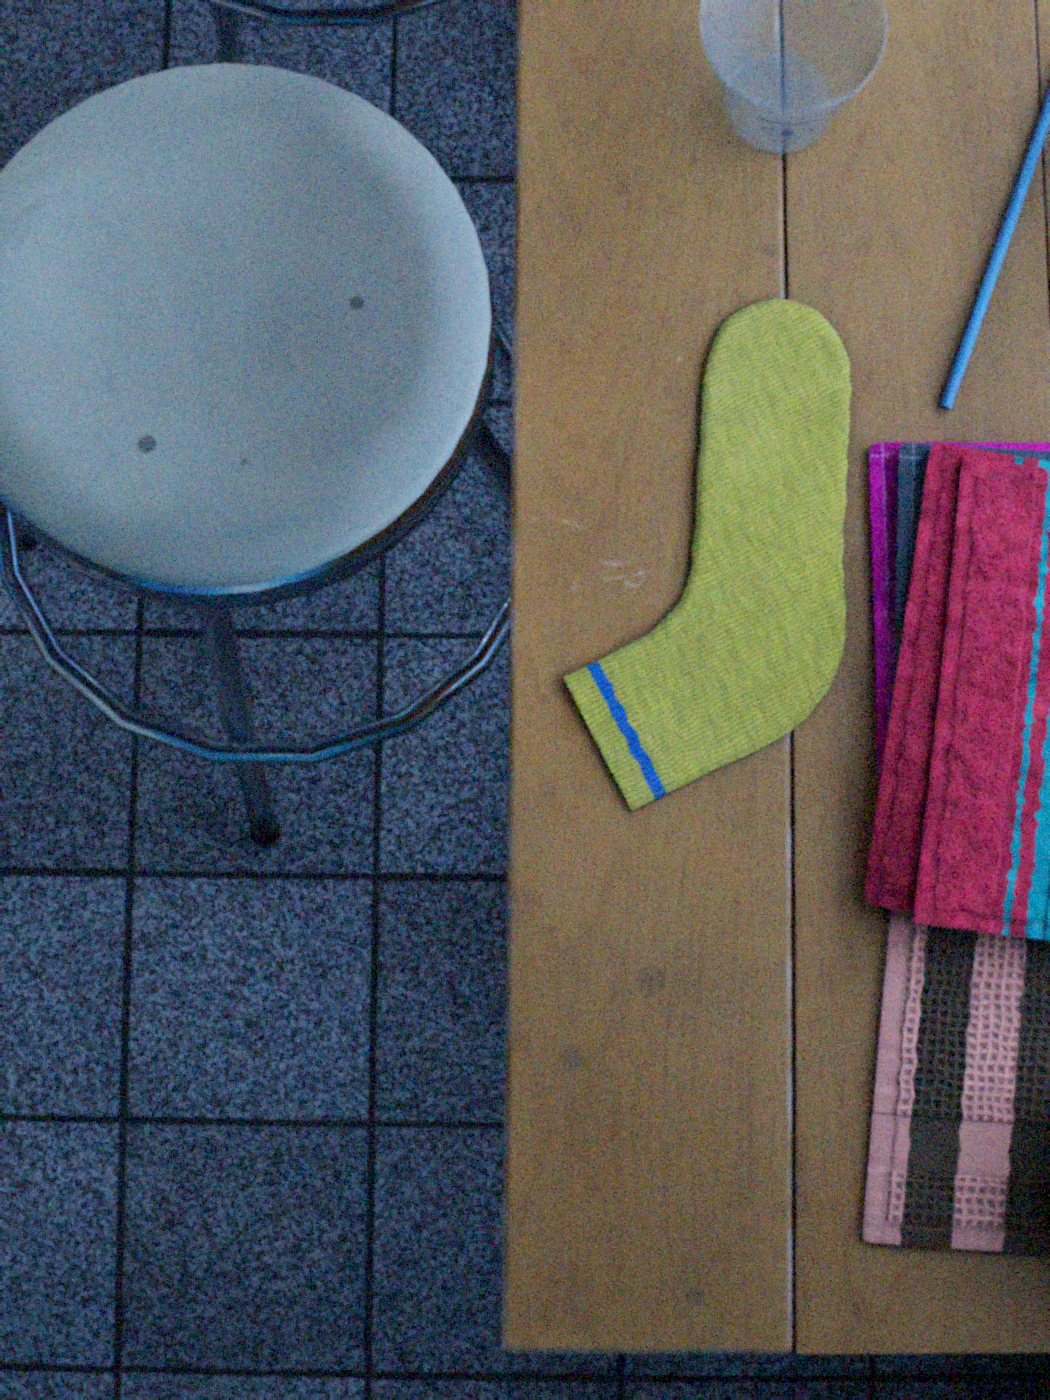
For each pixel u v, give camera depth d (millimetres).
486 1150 2321
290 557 1759
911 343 1485
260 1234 2308
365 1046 2339
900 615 1443
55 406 1765
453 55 2516
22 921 2362
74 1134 2326
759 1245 1391
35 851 2374
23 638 2411
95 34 2524
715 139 1509
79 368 1769
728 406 1474
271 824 2329
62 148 1803
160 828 2377
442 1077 2333
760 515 1462
